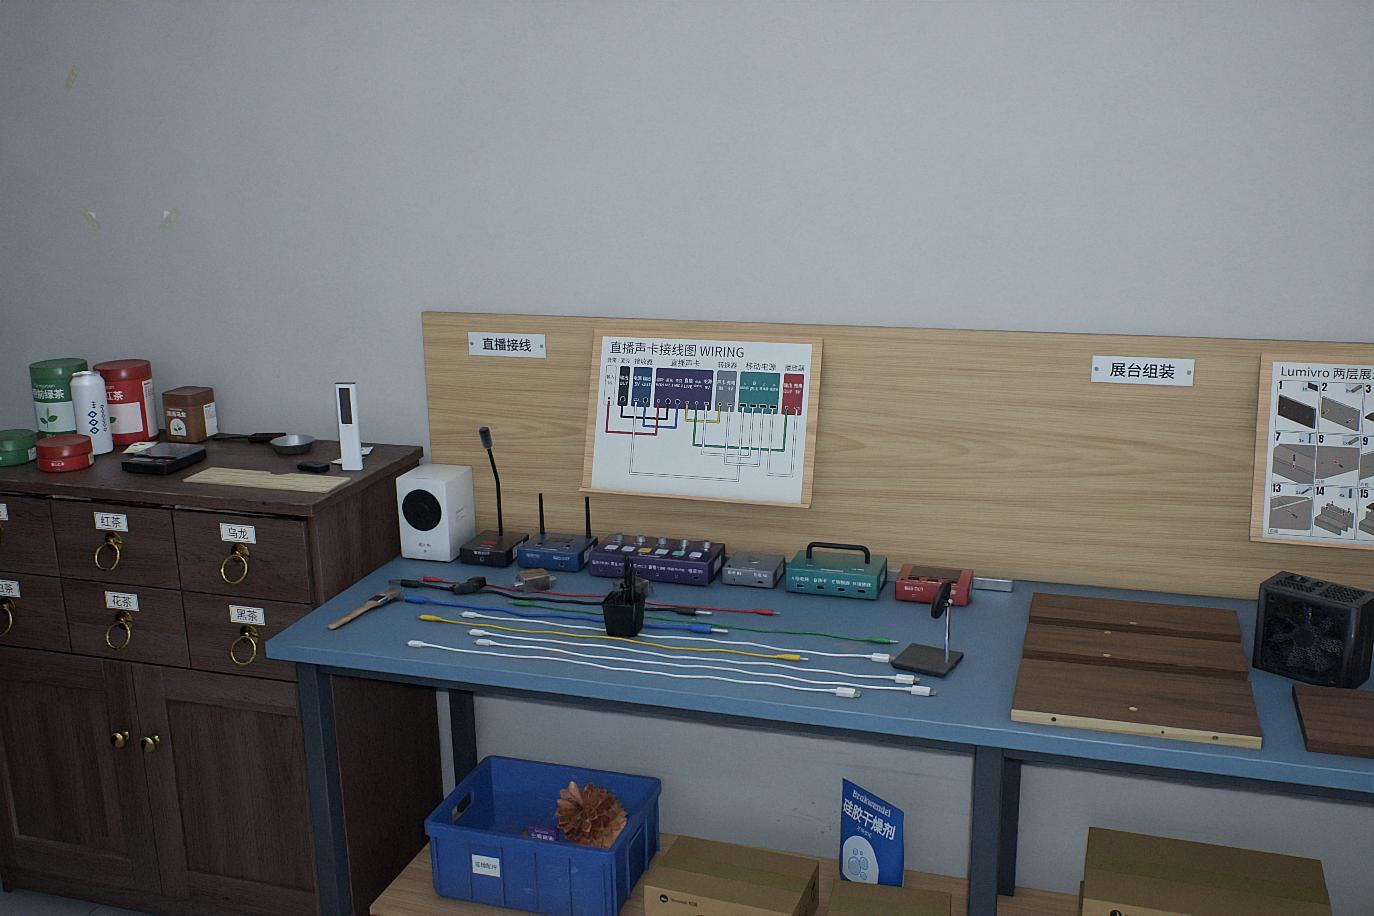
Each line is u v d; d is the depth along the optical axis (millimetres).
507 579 2618
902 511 2594
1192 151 2295
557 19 2568
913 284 2494
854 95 2439
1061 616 2337
